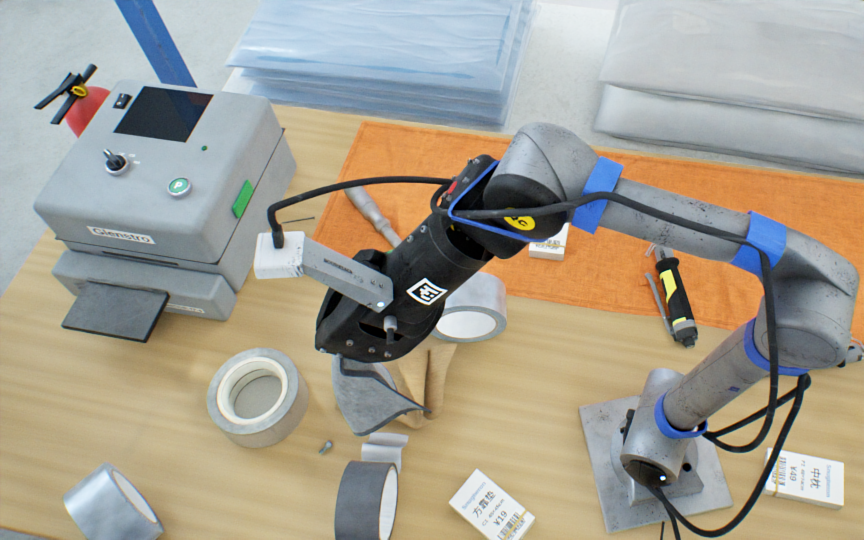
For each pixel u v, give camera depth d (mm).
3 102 2418
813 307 559
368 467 888
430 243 662
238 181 1068
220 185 1031
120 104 1111
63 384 1036
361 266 671
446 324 1054
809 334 555
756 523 920
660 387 875
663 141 1412
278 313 1098
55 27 2629
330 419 1004
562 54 1584
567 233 1165
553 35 1618
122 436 993
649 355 1053
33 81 2473
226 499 944
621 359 1050
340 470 965
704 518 925
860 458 965
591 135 1452
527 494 945
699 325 1079
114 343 1072
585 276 1128
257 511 935
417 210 1203
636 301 1102
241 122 1094
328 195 1223
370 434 990
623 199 553
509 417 1003
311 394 1025
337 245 1165
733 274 1127
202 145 1069
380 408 872
